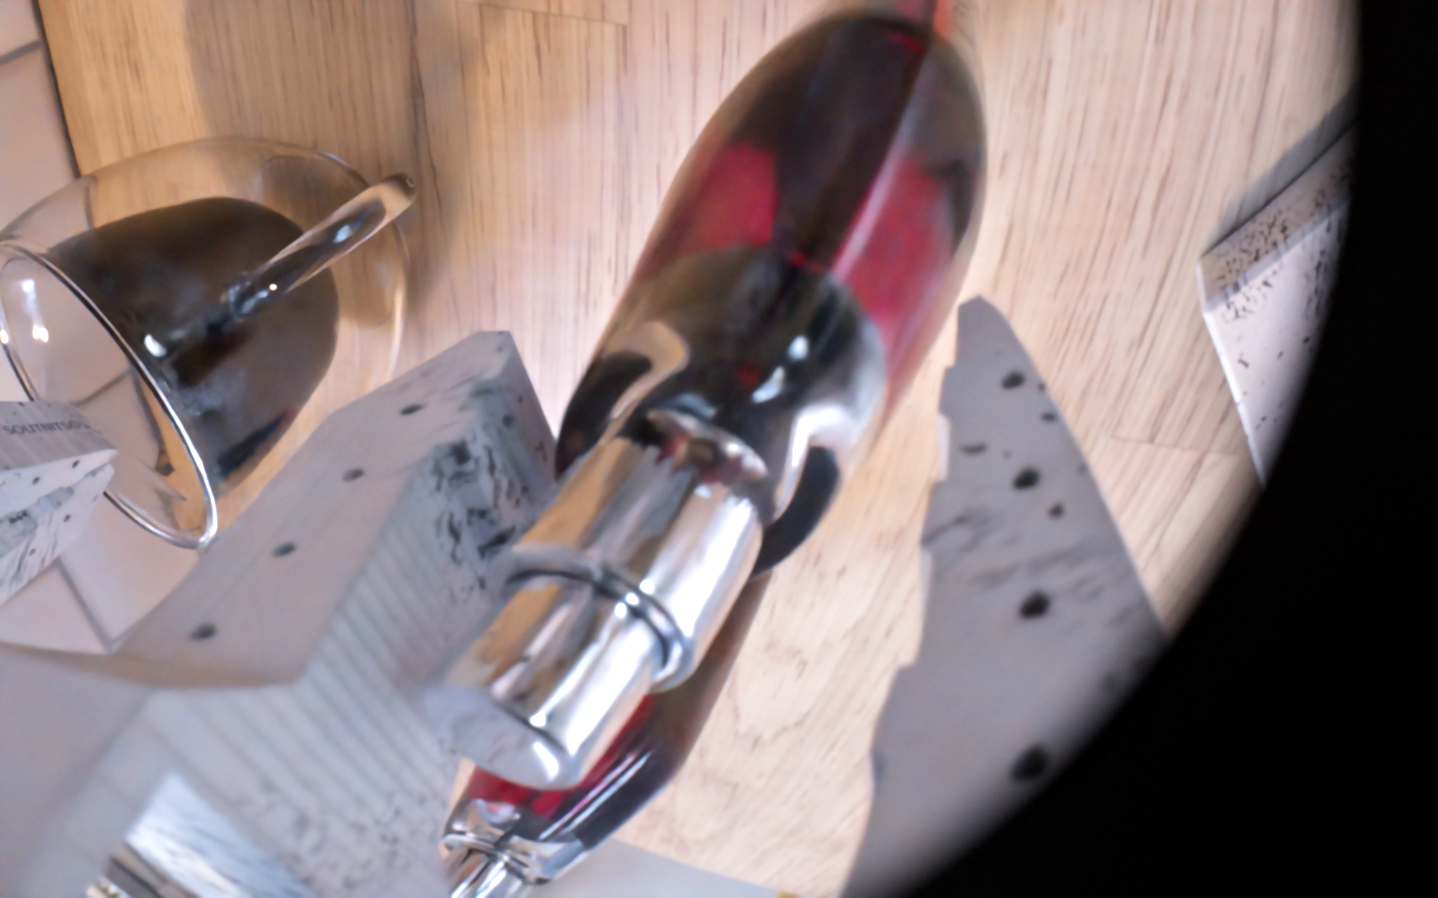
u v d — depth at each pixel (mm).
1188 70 103
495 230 221
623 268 199
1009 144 132
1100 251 123
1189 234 108
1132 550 122
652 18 175
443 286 239
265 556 60
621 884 589
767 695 212
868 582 177
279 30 246
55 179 343
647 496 53
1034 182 130
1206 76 101
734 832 248
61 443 145
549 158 203
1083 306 127
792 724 209
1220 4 96
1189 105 104
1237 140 98
